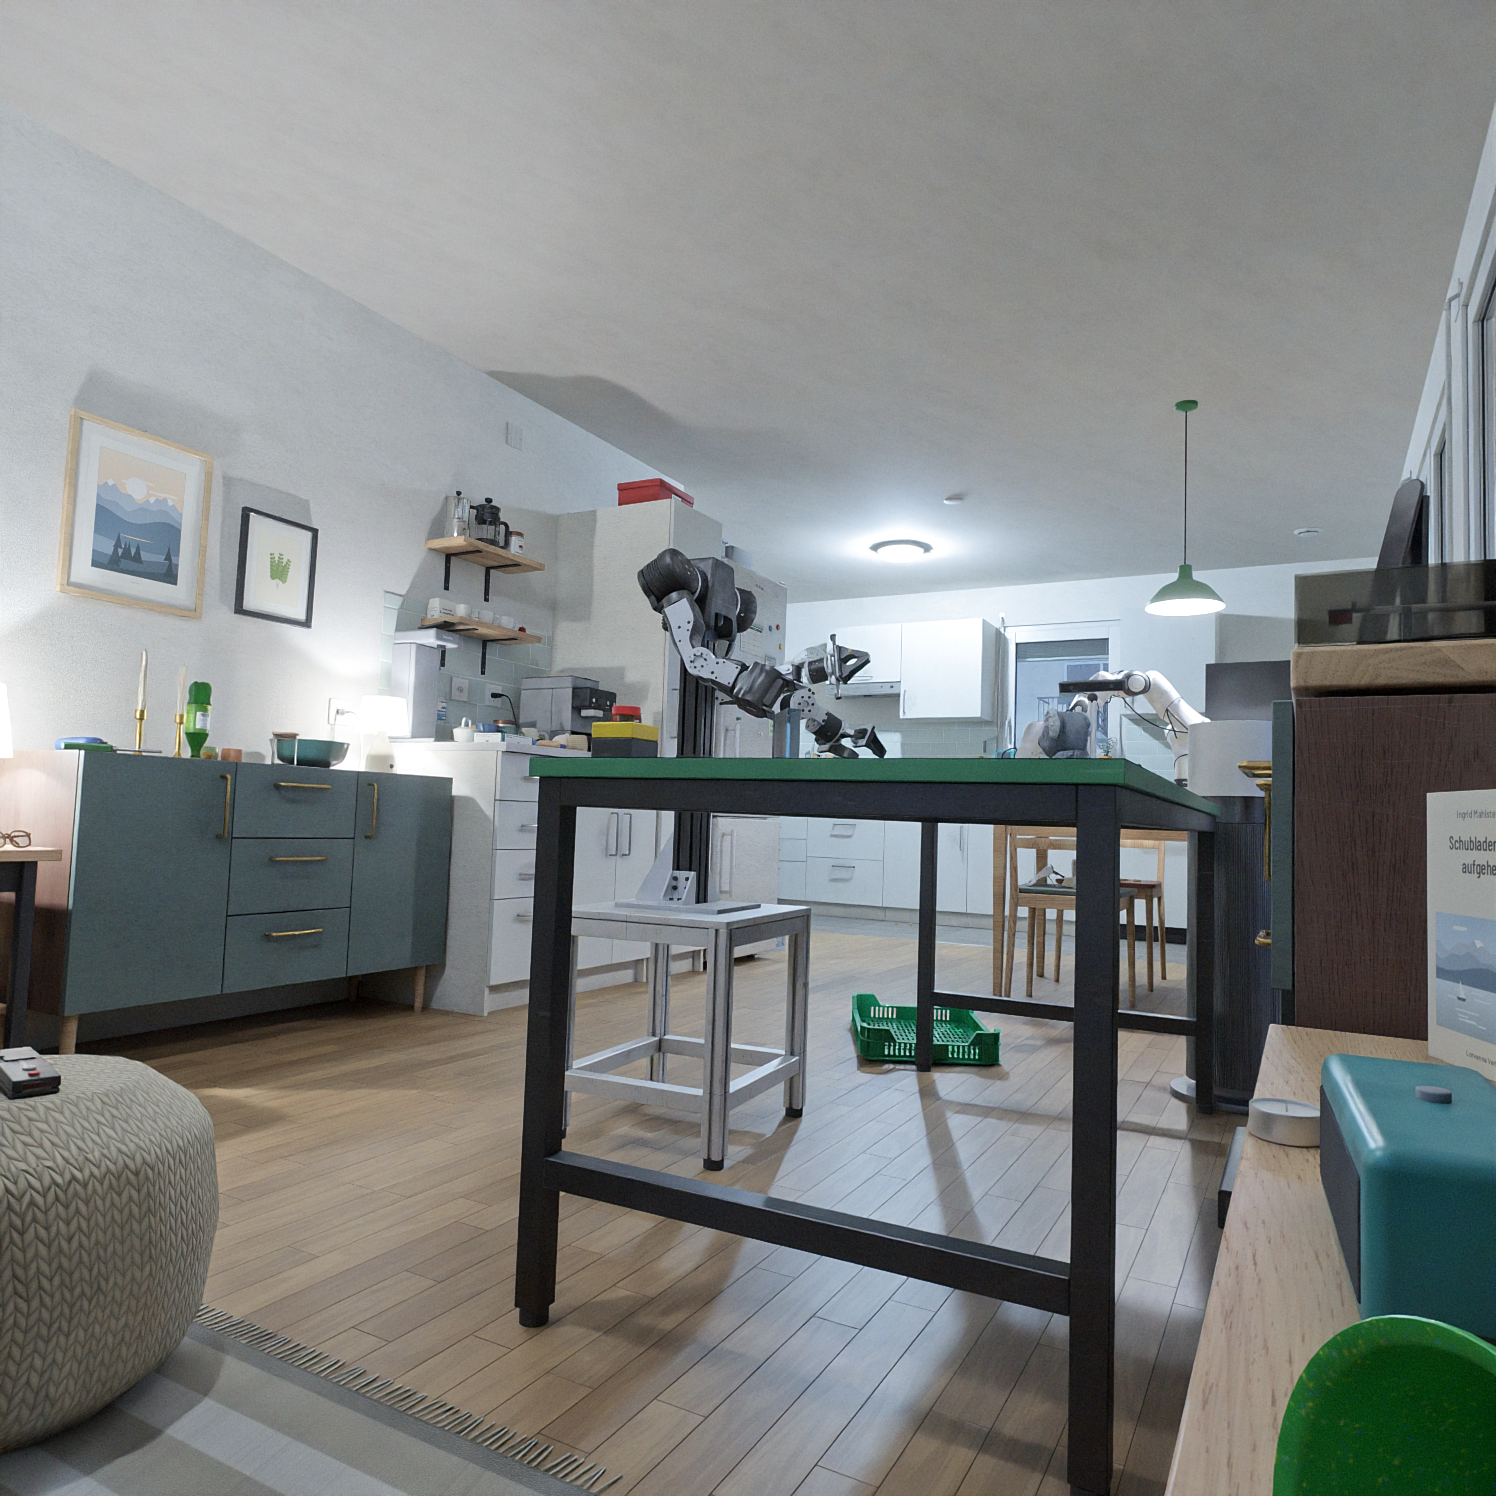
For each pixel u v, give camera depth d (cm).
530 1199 134.2
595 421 462.7
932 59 237.5
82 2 229.2
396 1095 238.5
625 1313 137.7
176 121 268.2
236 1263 148.6
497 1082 253.0
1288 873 95.8
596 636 441.3
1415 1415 20.4
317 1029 306.1
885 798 115.5
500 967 338.1
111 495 285.1
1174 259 316.6
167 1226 110.5
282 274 334.3
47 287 272.1
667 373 410.2
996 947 405.7
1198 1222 177.0
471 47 238.7
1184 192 283.5
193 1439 106.3
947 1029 332.6
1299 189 280.5
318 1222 164.3
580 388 427.5
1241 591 674.5
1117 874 105.3
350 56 242.9
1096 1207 102.2
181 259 304.4
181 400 304.4
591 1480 102.2
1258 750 254.9
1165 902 628.3
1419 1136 34.7
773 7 223.9
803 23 228.1
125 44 241.5
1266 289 332.1
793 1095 231.6
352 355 358.7
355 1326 131.8
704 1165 195.5
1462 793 77.4
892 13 224.5
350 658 358.0
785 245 316.2
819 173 280.6
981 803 110.4
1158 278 327.8
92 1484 98.8
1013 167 275.3
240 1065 261.0
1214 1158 212.5
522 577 436.1
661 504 429.8
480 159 279.6
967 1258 107.7
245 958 276.9
